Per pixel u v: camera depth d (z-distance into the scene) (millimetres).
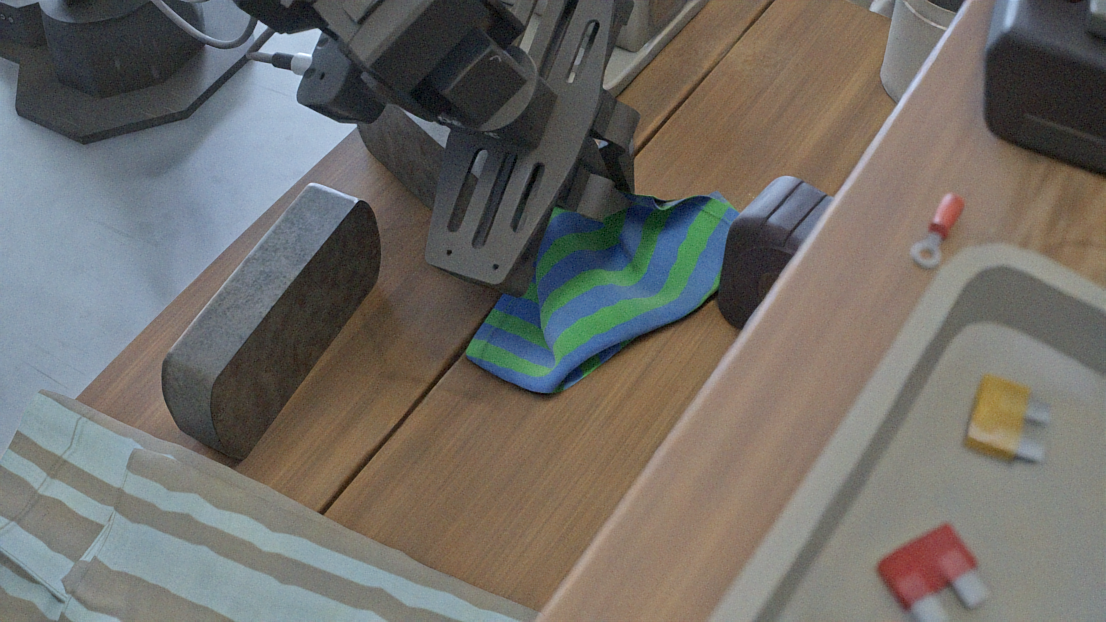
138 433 572
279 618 504
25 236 795
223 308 555
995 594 238
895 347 251
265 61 566
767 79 751
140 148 847
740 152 709
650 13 733
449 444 586
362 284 634
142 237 791
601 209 546
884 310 289
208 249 783
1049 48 295
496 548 550
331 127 853
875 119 727
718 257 639
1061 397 268
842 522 246
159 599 513
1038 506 251
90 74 851
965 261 266
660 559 249
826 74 754
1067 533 246
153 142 850
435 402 601
